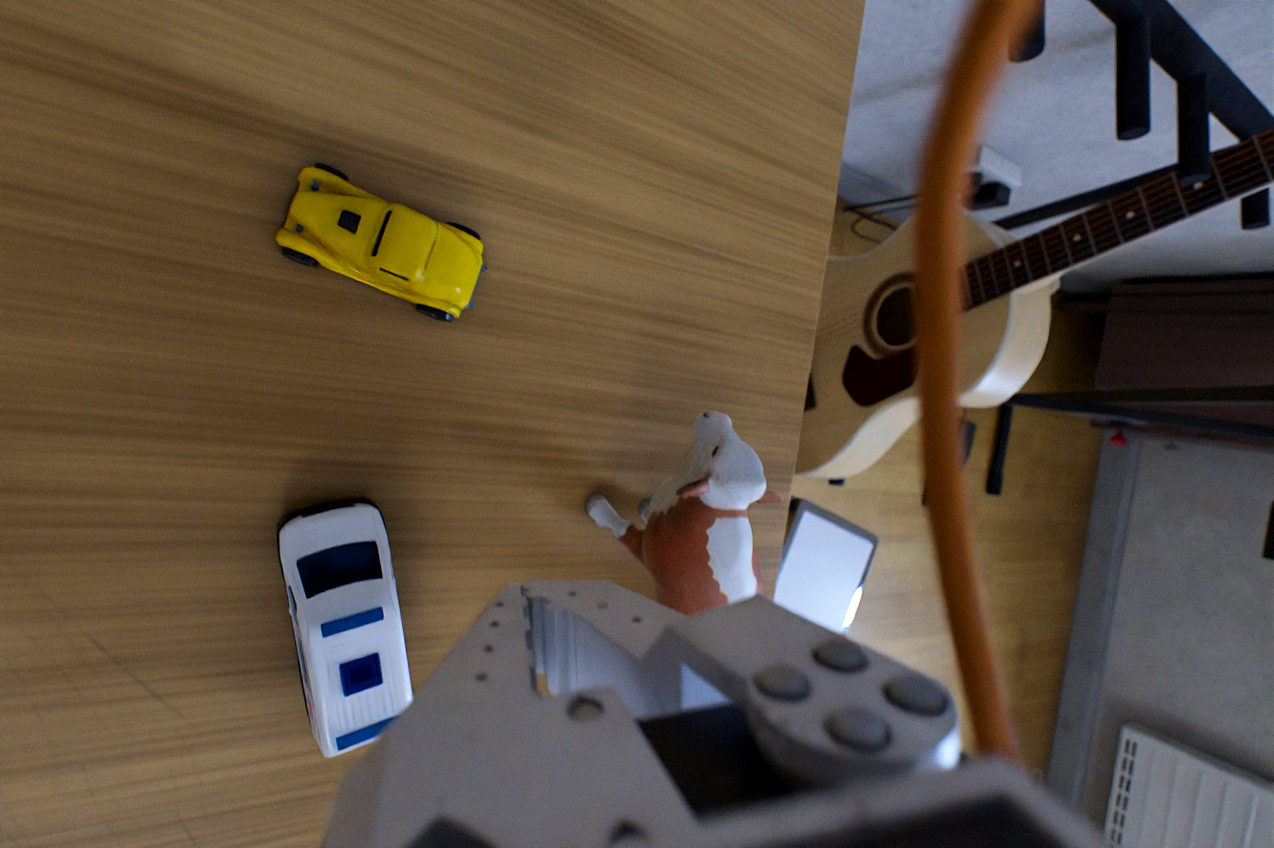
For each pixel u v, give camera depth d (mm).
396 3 207
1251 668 1758
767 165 293
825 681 72
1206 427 1225
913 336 938
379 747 70
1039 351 787
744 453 206
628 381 267
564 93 239
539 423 248
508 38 226
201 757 199
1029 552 1926
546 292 244
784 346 310
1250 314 1491
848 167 1225
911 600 1641
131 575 186
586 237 250
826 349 979
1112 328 1720
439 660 236
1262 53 730
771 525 318
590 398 258
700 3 266
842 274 968
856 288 943
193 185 184
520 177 234
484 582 243
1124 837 1870
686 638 83
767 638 82
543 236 241
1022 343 765
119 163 175
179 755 196
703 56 270
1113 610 2034
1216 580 1837
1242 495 1810
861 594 1534
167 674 193
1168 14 528
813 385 994
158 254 181
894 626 1615
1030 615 1968
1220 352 1528
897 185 1290
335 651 183
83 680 182
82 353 175
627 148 255
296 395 203
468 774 64
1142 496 2003
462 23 218
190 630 194
